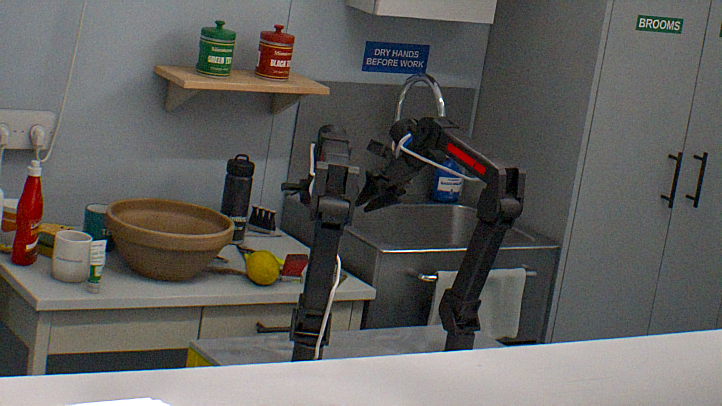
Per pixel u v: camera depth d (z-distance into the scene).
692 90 4.169
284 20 3.934
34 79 3.574
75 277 3.274
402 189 3.629
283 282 3.553
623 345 0.635
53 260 3.279
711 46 4.180
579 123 3.986
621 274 4.144
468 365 0.580
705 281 4.340
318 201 3.130
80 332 3.226
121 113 3.719
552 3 4.106
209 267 3.564
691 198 4.211
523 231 4.060
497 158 3.427
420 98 4.211
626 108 4.042
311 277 3.169
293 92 3.786
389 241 4.112
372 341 3.475
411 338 3.542
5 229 3.449
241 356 3.234
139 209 3.554
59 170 3.651
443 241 4.216
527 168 4.138
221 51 3.696
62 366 3.744
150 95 3.755
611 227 4.091
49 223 3.659
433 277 3.700
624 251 4.135
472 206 4.237
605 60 3.970
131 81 3.720
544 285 3.993
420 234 4.168
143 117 3.755
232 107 3.893
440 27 4.216
